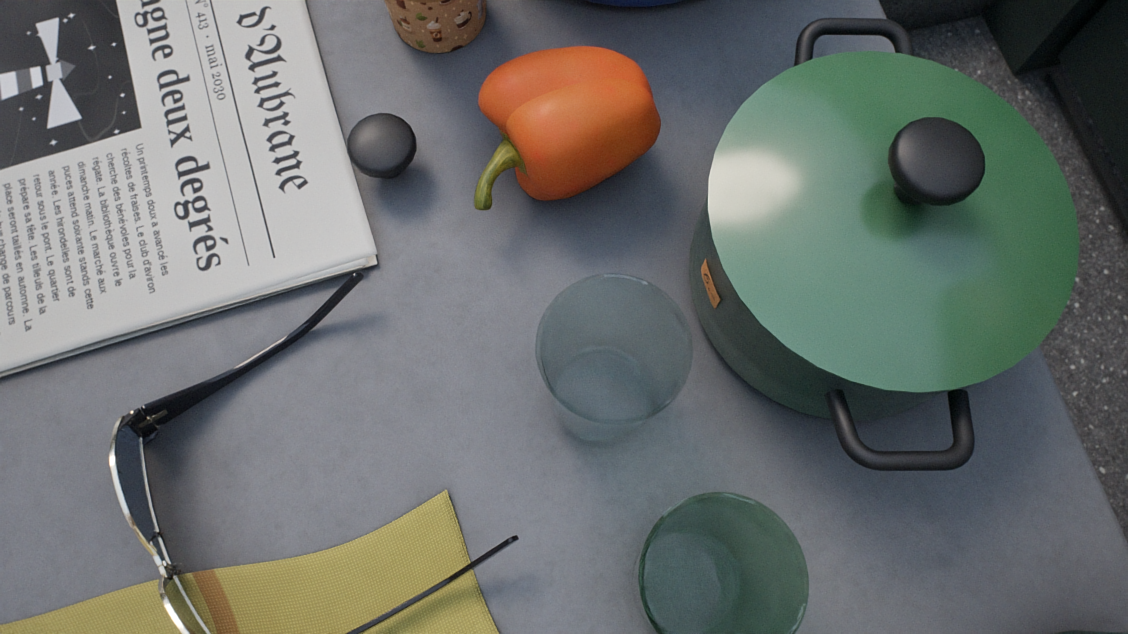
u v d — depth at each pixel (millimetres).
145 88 499
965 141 339
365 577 420
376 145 462
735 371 445
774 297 368
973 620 416
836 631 414
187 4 518
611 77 434
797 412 449
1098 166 1318
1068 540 429
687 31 526
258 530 428
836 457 442
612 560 425
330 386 452
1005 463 441
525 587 420
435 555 424
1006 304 363
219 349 458
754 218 376
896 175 340
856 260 362
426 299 468
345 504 432
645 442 444
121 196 476
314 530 428
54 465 437
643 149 451
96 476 435
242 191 477
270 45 509
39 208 473
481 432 445
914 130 341
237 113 492
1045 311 368
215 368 454
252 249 466
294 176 481
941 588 421
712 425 447
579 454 441
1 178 479
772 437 445
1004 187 374
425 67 516
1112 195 1304
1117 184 1308
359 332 462
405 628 413
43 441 441
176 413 441
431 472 438
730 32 526
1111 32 1200
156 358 456
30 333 450
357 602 416
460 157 496
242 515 430
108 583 419
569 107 422
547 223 483
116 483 385
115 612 413
